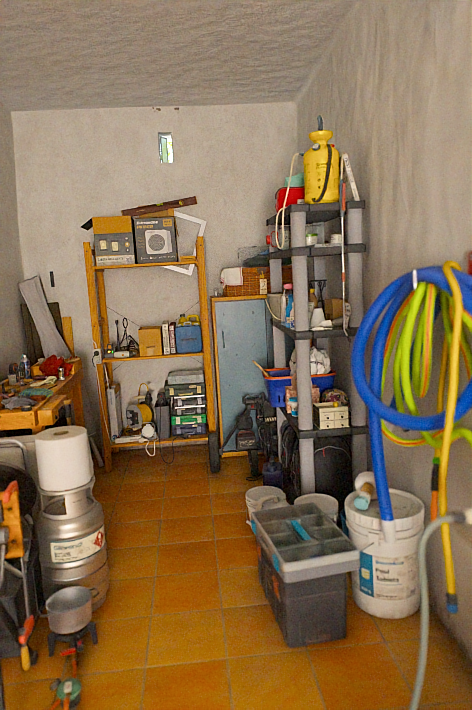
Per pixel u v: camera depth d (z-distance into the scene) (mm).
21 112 4359
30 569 2475
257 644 2270
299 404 3021
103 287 4574
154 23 2980
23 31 2981
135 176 4501
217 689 2046
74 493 2453
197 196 4563
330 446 3216
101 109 4408
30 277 4559
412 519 2304
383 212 2693
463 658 2136
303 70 3798
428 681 2031
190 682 2087
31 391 3171
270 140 4541
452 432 1789
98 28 3012
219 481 4008
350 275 2930
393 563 2329
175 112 4451
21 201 4462
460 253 1981
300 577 2165
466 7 1851
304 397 3002
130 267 4426
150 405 4559
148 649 2281
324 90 3627
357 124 2985
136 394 4781
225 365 4402
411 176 2348
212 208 4586
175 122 4465
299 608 2203
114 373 4738
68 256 4557
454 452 2130
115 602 2616
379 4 2578
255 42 3262
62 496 2664
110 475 4260
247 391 4449
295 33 3181
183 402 4380
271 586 2423
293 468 3493
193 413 4389
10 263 4225
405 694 1977
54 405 2960
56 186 4464
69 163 4444
